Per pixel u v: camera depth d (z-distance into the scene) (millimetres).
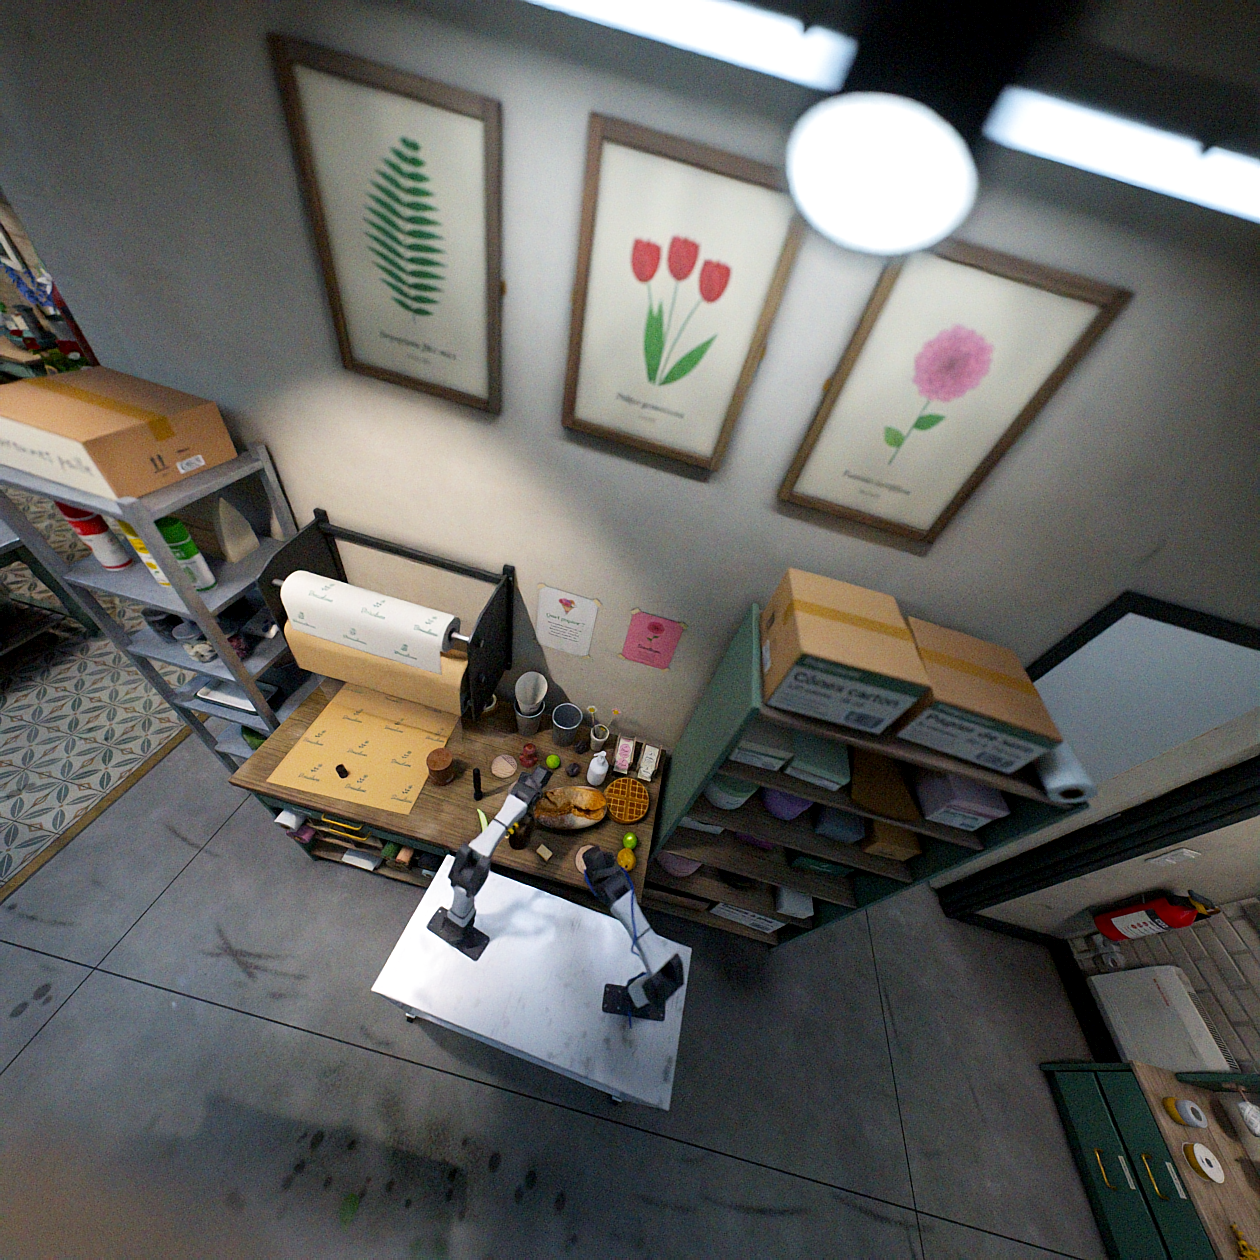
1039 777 1075
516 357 1047
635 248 863
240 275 1046
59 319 3272
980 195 740
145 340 1201
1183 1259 1566
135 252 1058
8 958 1710
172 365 1235
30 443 1014
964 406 929
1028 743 1005
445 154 827
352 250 958
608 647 1648
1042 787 1082
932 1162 1855
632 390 1034
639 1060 1294
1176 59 622
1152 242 737
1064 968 2480
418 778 1640
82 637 2675
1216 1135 1718
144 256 1060
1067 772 1024
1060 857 2066
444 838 1520
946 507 1067
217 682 1795
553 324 987
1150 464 942
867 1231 1685
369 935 1985
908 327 862
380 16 739
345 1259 76
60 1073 1549
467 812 1595
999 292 804
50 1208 66
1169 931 2121
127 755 2283
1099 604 1168
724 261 850
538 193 847
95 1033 1627
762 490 1143
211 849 2082
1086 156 514
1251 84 623
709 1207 1645
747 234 819
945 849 1388
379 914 2045
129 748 2308
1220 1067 1793
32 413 1005
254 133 870
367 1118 1622
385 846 1736
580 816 1576
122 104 880
